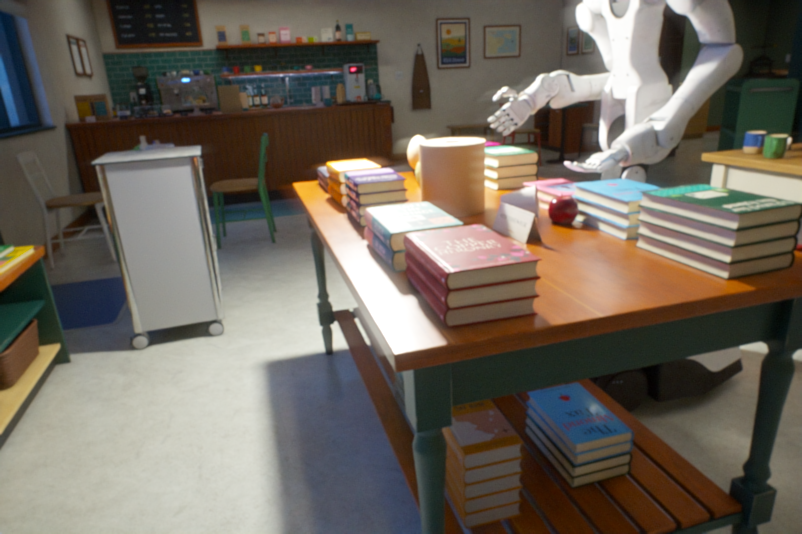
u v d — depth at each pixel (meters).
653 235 1.161
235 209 5.518
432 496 0.954
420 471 0.941
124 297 3.263
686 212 1.070
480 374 0.921
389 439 1.517
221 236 4.537
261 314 2.922
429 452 0.918
